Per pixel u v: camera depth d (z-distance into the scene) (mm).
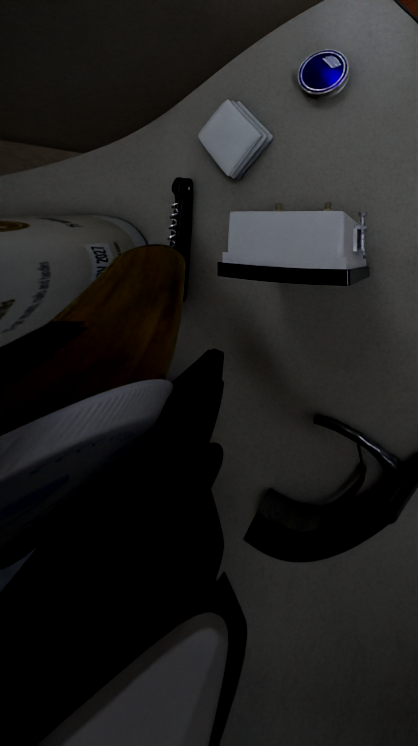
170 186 201
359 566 183
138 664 53
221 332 193
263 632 179
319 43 221
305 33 222
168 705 53
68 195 196
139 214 197
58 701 56
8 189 195
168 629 66
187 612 67
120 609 61
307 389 193
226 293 197
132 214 197
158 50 279
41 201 195
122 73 281
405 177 214
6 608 69
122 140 203
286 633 179
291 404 191
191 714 54
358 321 202
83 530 71
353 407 194
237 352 192
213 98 211
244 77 215
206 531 73
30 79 264
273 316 198
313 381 195
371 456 190
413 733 181
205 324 192
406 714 181
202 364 96
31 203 194
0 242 146
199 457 76
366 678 180
